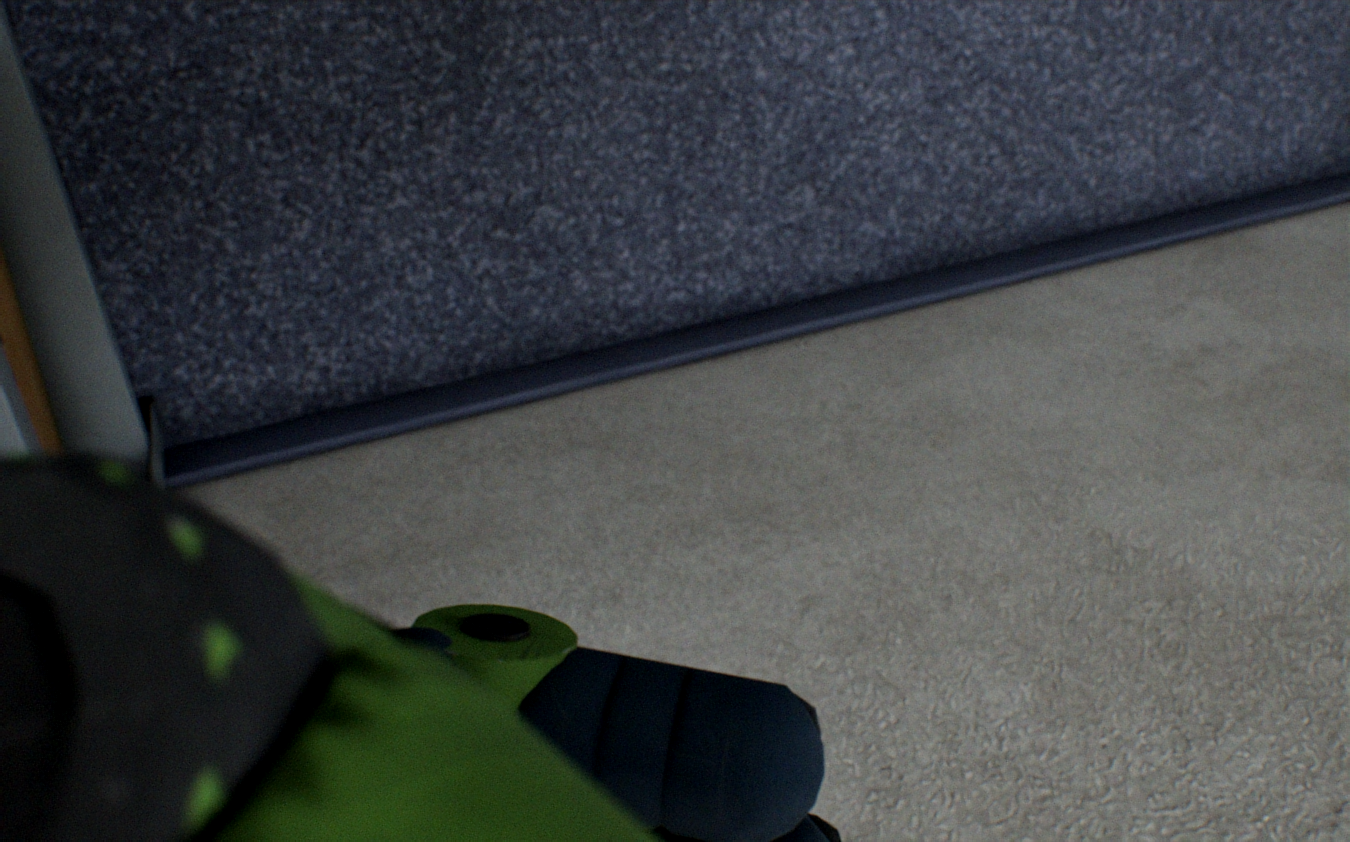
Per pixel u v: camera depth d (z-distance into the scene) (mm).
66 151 906
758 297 1217
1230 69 1337
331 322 1048
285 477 1003
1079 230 1352
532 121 1042
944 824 636
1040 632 769
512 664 93
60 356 874
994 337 1158
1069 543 853
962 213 1275
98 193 928
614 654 99
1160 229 1353
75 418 898
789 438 1009
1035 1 1195
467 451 1023
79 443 908
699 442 1013
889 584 823
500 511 936
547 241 1097
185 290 986
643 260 1145
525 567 867
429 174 1026
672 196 1128
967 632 774
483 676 93
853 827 638
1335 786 643
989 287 1257
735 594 824
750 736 92
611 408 1077
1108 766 665
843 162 1187
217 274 991
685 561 862
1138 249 1319
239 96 938
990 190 1276
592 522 914
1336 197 1414
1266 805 634
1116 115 1300
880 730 701
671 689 95
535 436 1039
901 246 1261
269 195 980
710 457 990
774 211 1180
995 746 684
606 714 94
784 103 1132
